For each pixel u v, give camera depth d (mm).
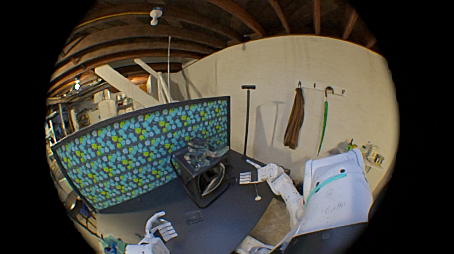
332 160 107
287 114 1139
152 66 2135
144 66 1377
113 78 976
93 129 231
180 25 848
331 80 587
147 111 483
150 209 418
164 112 592
